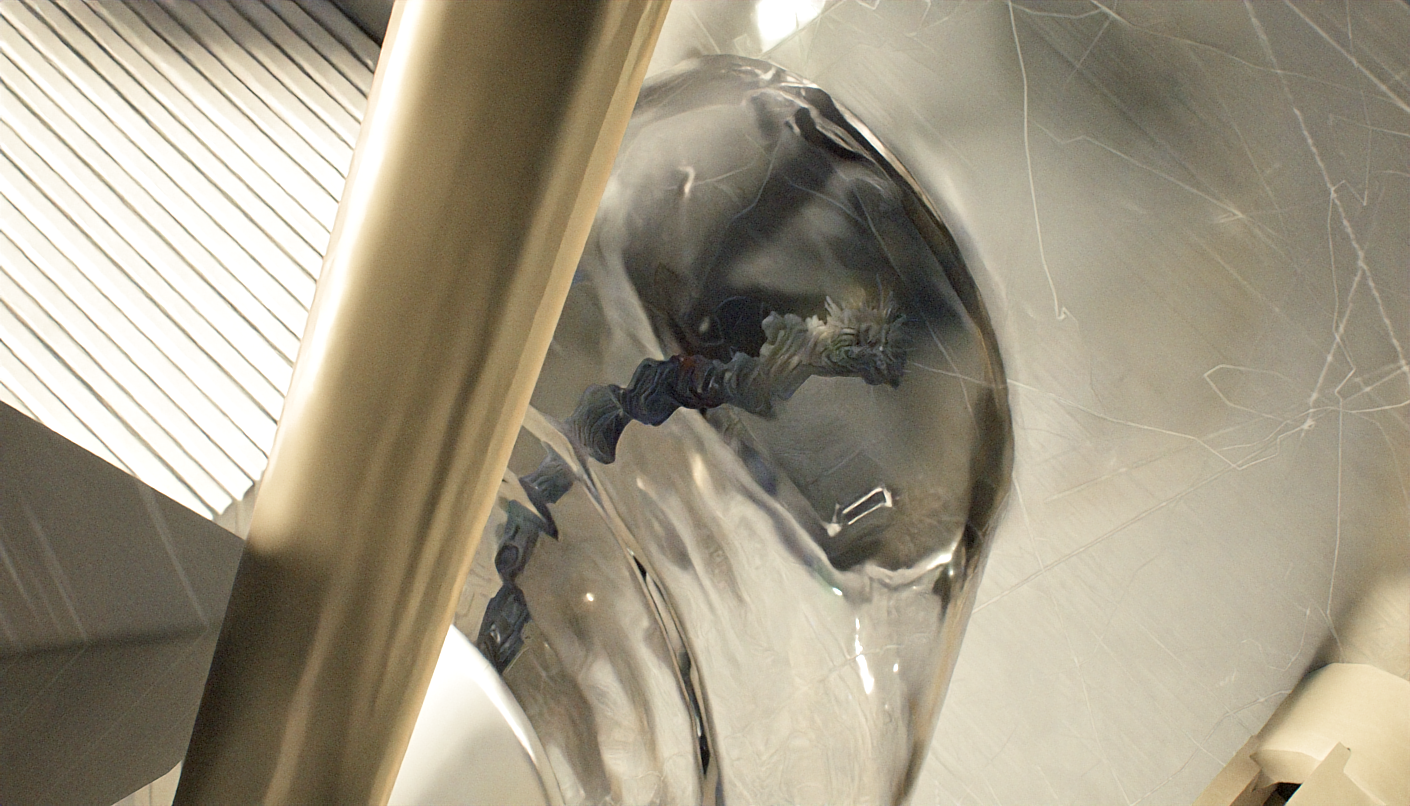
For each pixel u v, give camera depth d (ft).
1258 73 1.137
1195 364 1.221
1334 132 1.127
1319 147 1.134
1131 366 1.244
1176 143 1.177
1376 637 1.223
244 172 1.421
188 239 1.396
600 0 0.379
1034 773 1.394
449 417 0.397
